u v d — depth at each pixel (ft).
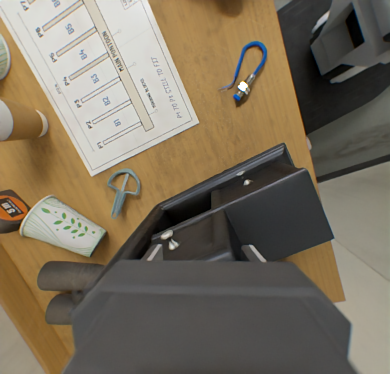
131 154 1.112
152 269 0.320
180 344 0.197
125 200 1.194
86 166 1.158
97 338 0.205
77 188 1.209
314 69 2.494
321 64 2.153
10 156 1.204
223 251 0.465
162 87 1.010
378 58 1.371
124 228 1.241
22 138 1.006
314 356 0.184
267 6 0.890
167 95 1.017
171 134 1.062
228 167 1.082
